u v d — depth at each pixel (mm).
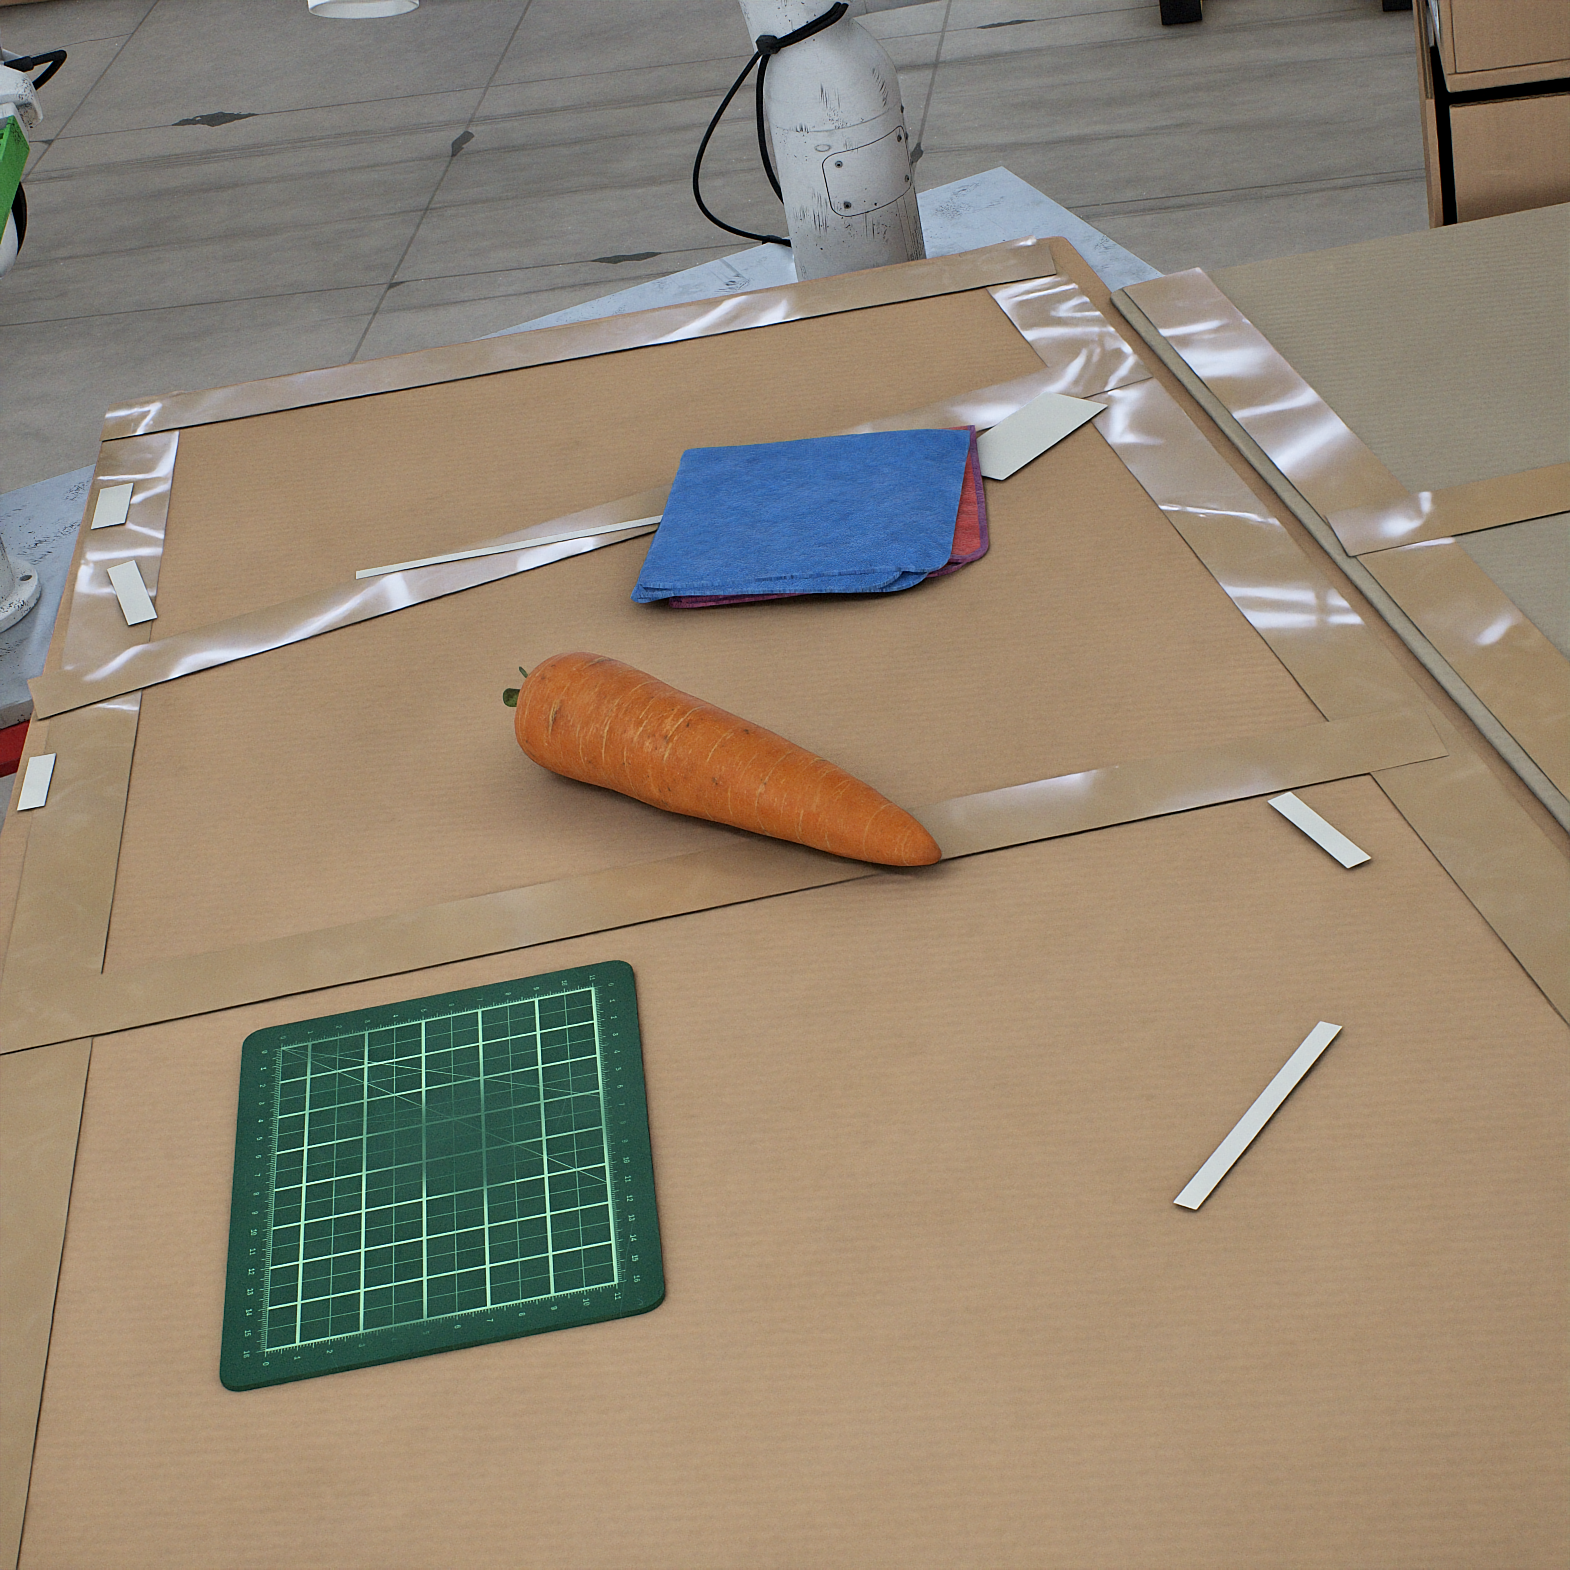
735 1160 1416
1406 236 2037
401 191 3961
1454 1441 1213
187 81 4408
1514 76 2081
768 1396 1293
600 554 1884
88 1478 1319
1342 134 3640
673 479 1945
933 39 4080
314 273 3800
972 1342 1299
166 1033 1565
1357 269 2011
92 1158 1493
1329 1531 1187
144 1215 1453
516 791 1690
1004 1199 1366
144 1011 1580
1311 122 3681
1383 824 1540
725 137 3931
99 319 3794
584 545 1893
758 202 3755
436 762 1726
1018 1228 1350
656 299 2615
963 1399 1274
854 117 2421
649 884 1598
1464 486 1771
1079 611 1744
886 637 1755
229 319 3732
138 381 3633
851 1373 1296
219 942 1621
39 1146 1506
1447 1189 1326
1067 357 1989
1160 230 3514
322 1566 1257
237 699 1816
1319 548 1756
